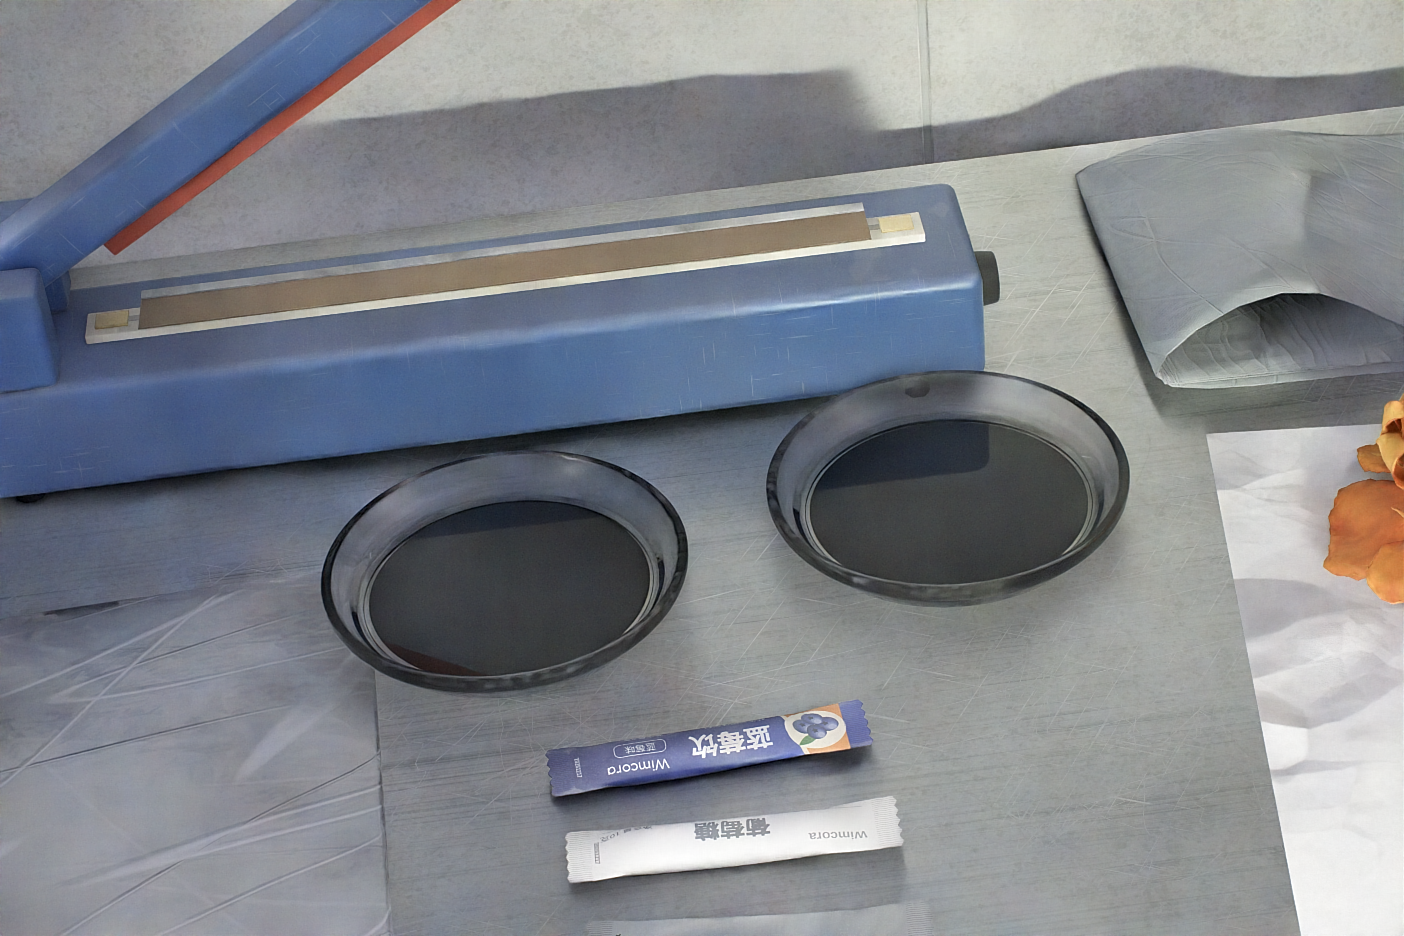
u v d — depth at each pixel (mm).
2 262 1257
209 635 1220
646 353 1283
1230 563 1203
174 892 1104
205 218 1502
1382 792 1093
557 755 1138
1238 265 1305
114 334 1289
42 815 1143
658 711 1161
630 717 1160
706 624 1200
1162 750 1121
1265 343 1309
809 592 1211
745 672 1175
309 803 1136
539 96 1479
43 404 1269
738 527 1248
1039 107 1509
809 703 1158
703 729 1138
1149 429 1278
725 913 1073
